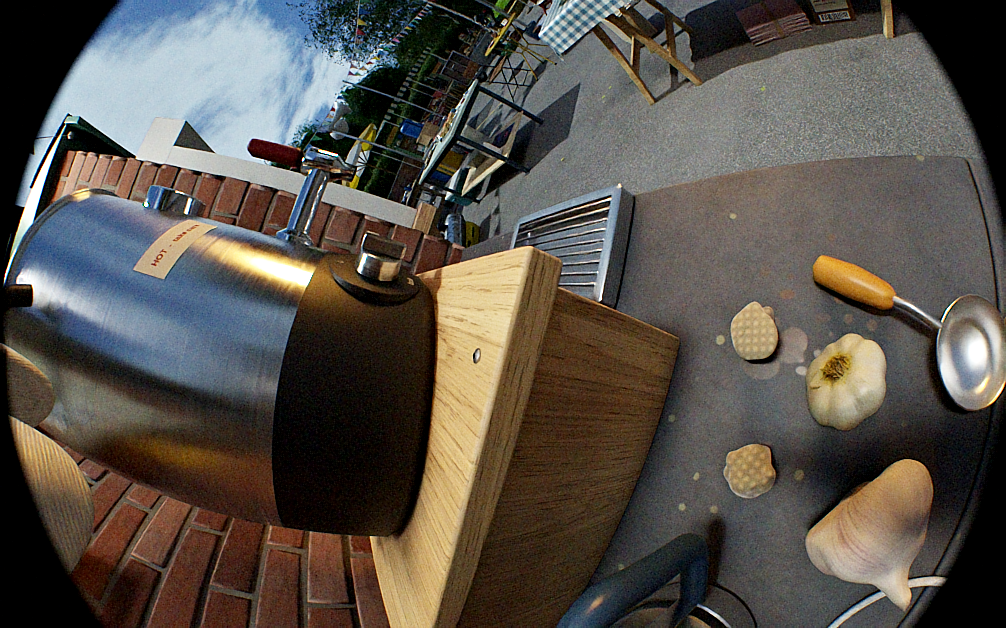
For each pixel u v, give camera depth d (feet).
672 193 0.724
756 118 2.336
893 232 0.206
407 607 0.478
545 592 0.537
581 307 0.465
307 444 0.411
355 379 0.477
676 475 0.550
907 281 0.185
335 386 0.454
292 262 0.518
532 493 0.463
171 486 0.278
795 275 0.409
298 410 0.410
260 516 0.397
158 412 0.257
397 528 0.566
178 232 0.360
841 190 0.304
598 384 0.505
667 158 3.676
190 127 1.291
